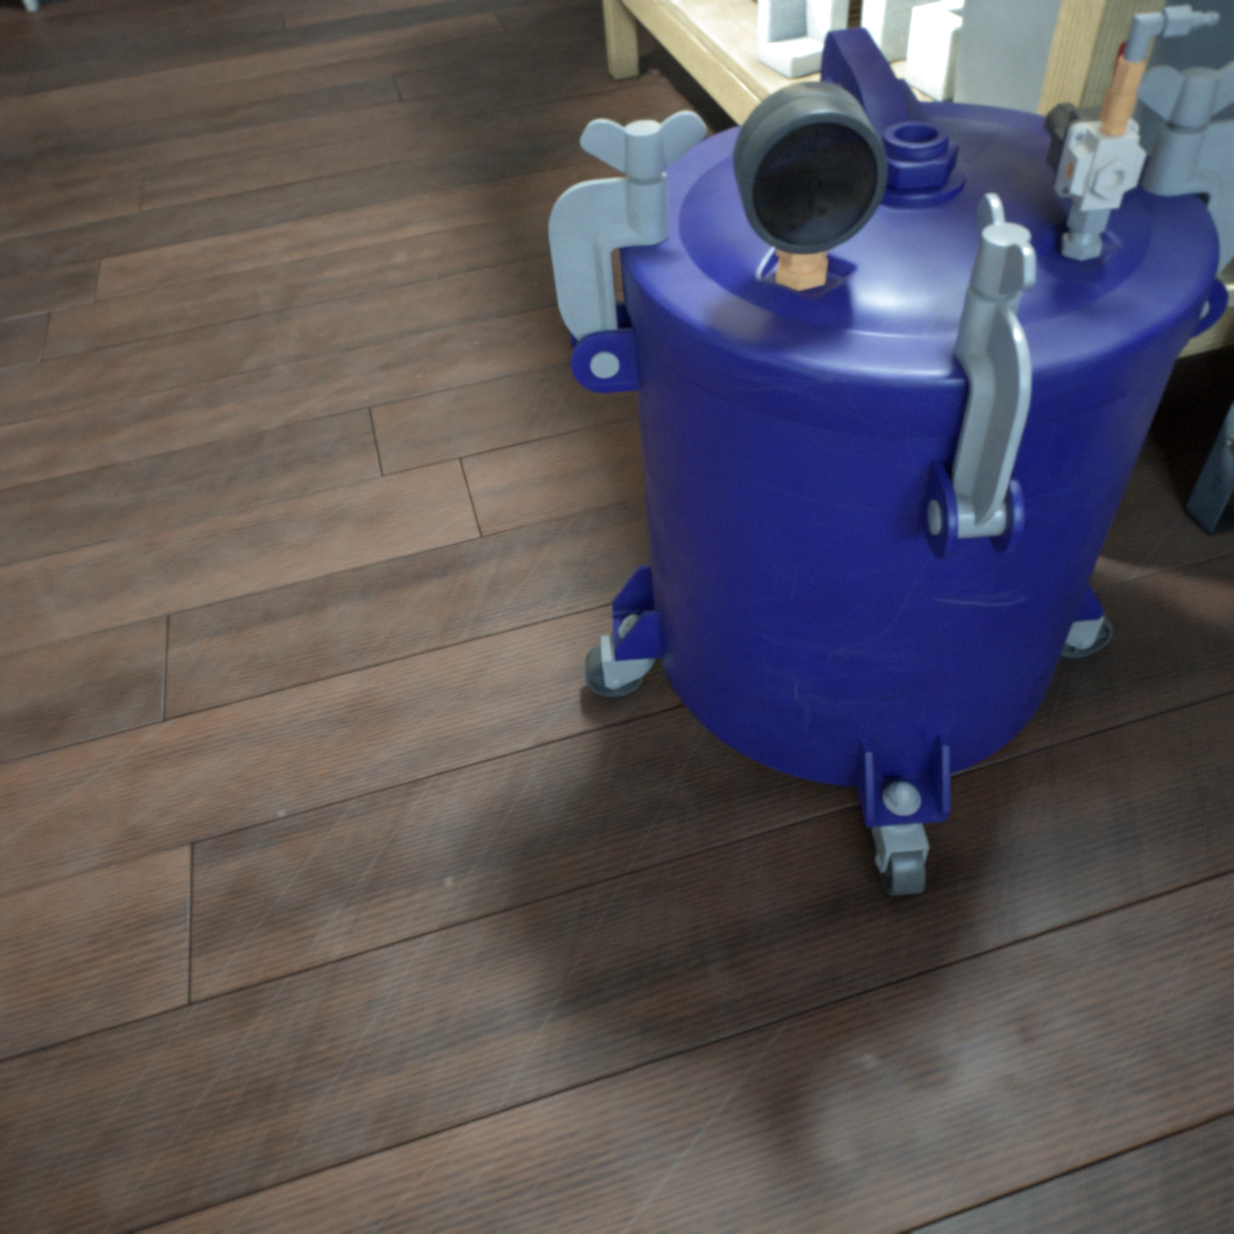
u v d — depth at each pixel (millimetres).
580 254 534
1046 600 565
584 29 1899
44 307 1318
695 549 586
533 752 778
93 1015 661
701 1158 577
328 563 942
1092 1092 585
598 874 704
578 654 843
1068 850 690
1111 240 480
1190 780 719
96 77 1918
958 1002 626
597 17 1940
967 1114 582
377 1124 602
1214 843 685
